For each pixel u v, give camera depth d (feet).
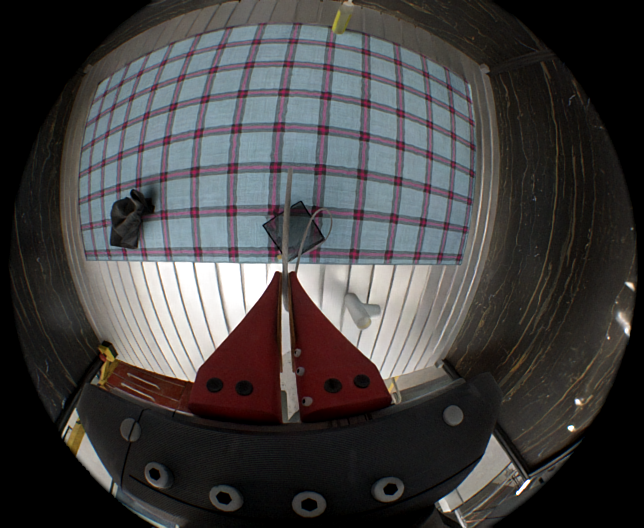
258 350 0.164
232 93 0.835
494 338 1.448
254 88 0.852
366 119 1.050
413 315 1.721
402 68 0.885
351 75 0.900
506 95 0.800
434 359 2.146
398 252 1.442
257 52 0.714
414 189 1.282
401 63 0.863
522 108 0.697
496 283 1.532
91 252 0.919
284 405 4.720
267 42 0.683
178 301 1.286
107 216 0.887
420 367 2.140
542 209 0.888
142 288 1.181
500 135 1.154
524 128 0.801
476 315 1.789
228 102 0.858
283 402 4.826
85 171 0.631
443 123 1.103
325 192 1.202
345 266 1.412
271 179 1.117
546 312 0.843
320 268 1.386
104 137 0.605
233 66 0.733
